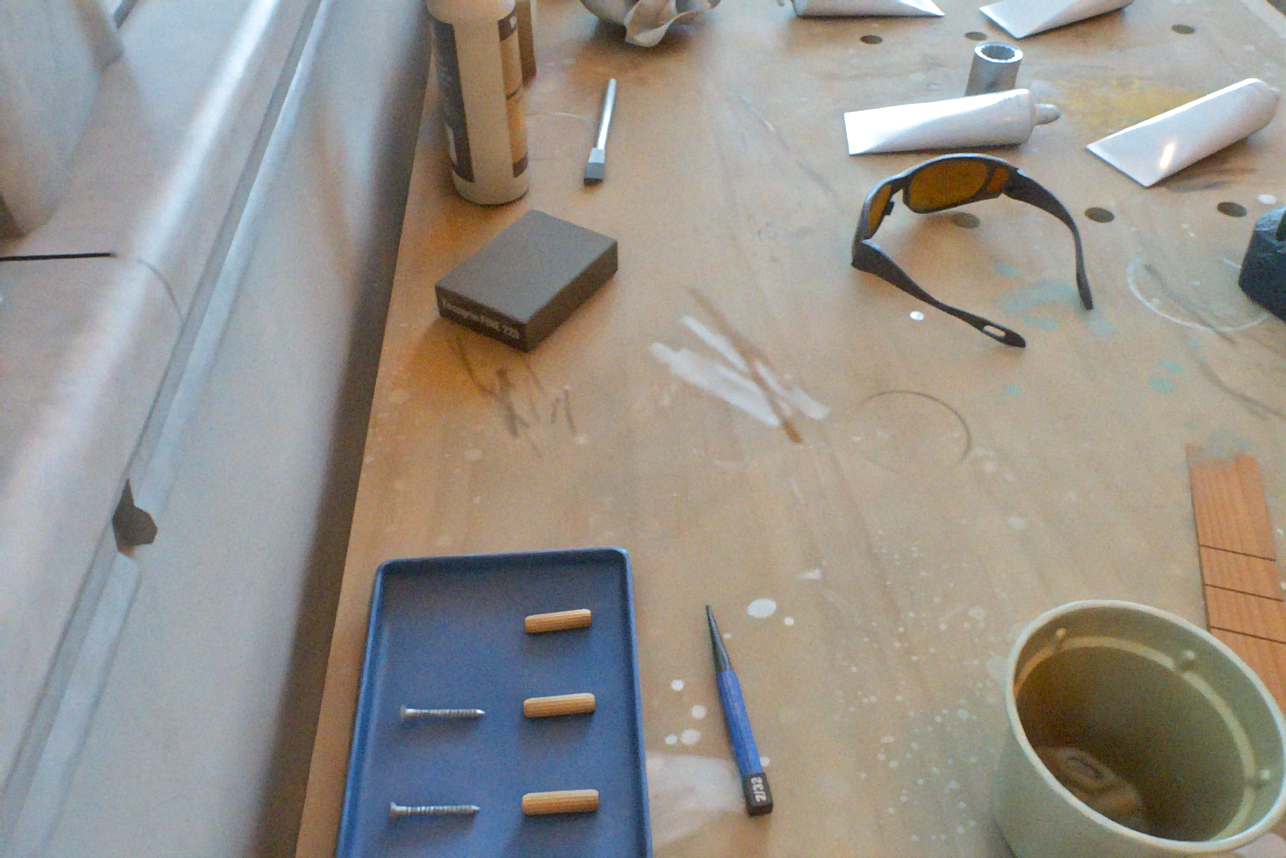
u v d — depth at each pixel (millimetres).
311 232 563
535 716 434
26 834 242
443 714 434
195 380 357
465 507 525
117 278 233
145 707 332
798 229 702
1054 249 685
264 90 328
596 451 553
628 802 410
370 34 754
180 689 360
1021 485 535
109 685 308
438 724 435
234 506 422
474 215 715
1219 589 484
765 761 426
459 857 395
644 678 455
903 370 599
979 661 460
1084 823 333
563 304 621
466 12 625
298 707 496
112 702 310
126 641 321
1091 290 653
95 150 271
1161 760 397
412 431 565
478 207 722
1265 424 567
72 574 194
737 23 937
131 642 324
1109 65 876
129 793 318
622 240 693
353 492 630
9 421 198
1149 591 487
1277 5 986
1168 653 381
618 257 680
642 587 490
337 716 442
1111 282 659
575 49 900
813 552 504
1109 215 719
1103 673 397
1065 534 512
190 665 369
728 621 476
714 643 460
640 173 754
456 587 485
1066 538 510
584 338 621
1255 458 549
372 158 739
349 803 398
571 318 634
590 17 947
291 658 489
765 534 512
